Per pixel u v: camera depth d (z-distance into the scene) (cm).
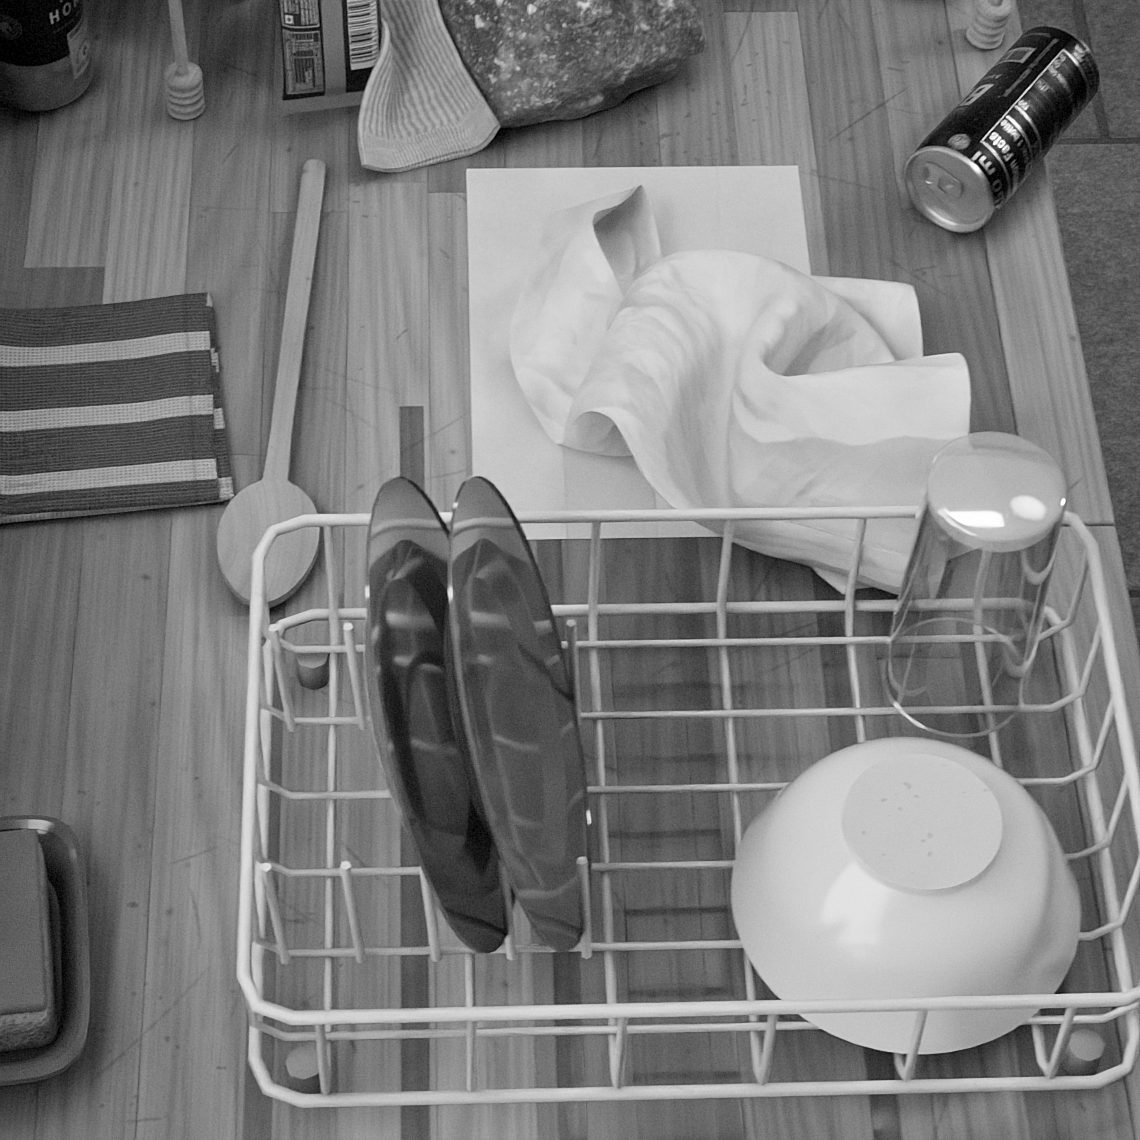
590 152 157.5
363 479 143.4
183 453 143.1
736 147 158.0
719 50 162.6
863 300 146.6
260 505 141.3
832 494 138.6
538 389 146.1
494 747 118.4
